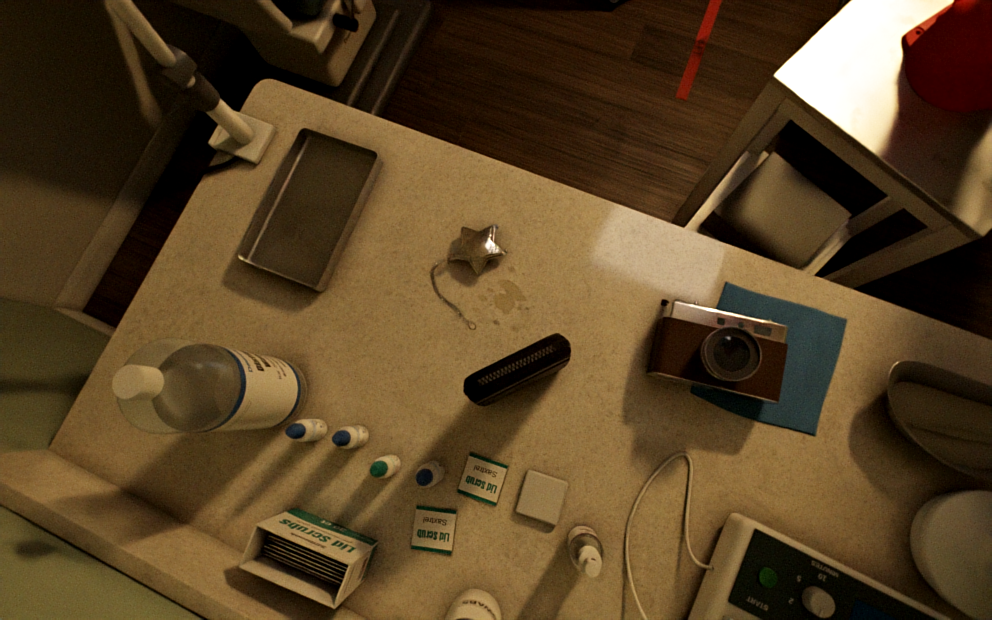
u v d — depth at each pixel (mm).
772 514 544
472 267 625
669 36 1687
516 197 640
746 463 557
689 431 568
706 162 1586
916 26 761
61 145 1395
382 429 592
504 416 585
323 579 512
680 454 560
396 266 633
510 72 1701
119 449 609
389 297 625
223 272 647
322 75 1546
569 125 1645
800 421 561
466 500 569
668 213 1561
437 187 651
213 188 673
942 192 715
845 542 534
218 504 588
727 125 1607
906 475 543
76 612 413
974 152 724
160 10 1508
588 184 1599
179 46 1608
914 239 801
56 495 526
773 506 546
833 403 563
